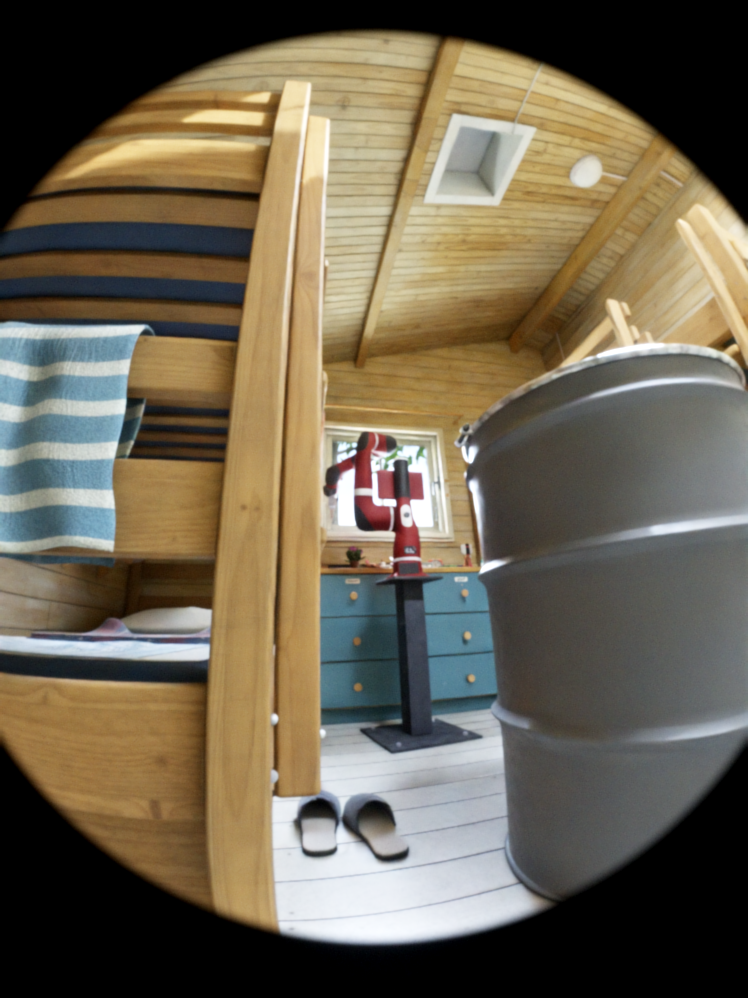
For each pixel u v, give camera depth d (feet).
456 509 9.419
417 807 3.038
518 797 2.049
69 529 1.313
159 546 1.452
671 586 1.665
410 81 4.472
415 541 6.081
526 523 2.230
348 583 6.786
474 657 6.787
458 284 8.766
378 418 9.836
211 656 1.312
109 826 1.201
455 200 6.539
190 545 1.478
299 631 1.609
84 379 1.535
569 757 1.762
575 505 2.009
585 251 8.272
